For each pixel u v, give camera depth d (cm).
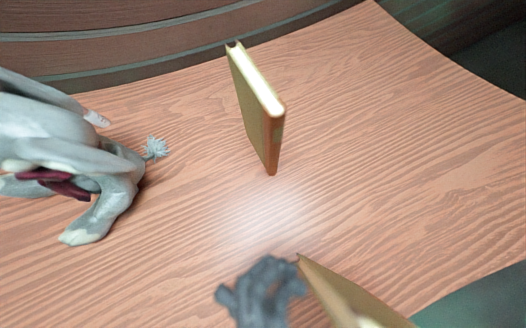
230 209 35.1
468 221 34.4
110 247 32.7
